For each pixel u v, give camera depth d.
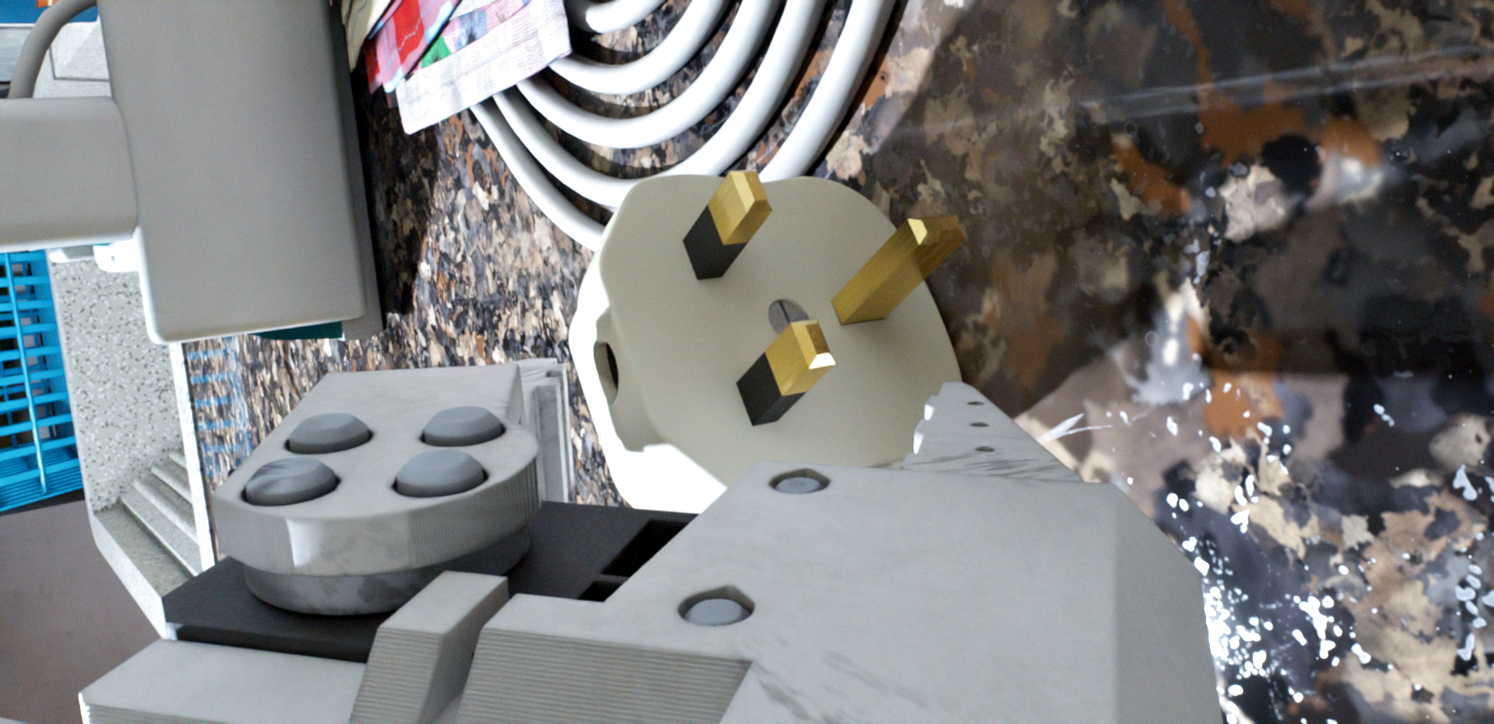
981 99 0.175
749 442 0.162
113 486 1.355
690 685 0.066
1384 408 0.133
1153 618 0.073
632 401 0.161
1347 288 0.134
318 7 0.368
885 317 0.182
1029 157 0.169
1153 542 0.084
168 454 1.383
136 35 0.341
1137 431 0.161
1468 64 0.121
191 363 0.716
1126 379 0.161
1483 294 0.123
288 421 0.097
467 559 0.082
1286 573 0.146
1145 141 0.153
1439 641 0.132
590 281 0.168
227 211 0.357
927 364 0.181
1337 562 0.140
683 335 0.165
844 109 0.196
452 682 0.072
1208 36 0.144
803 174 0.208
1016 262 0.174
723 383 0.165
